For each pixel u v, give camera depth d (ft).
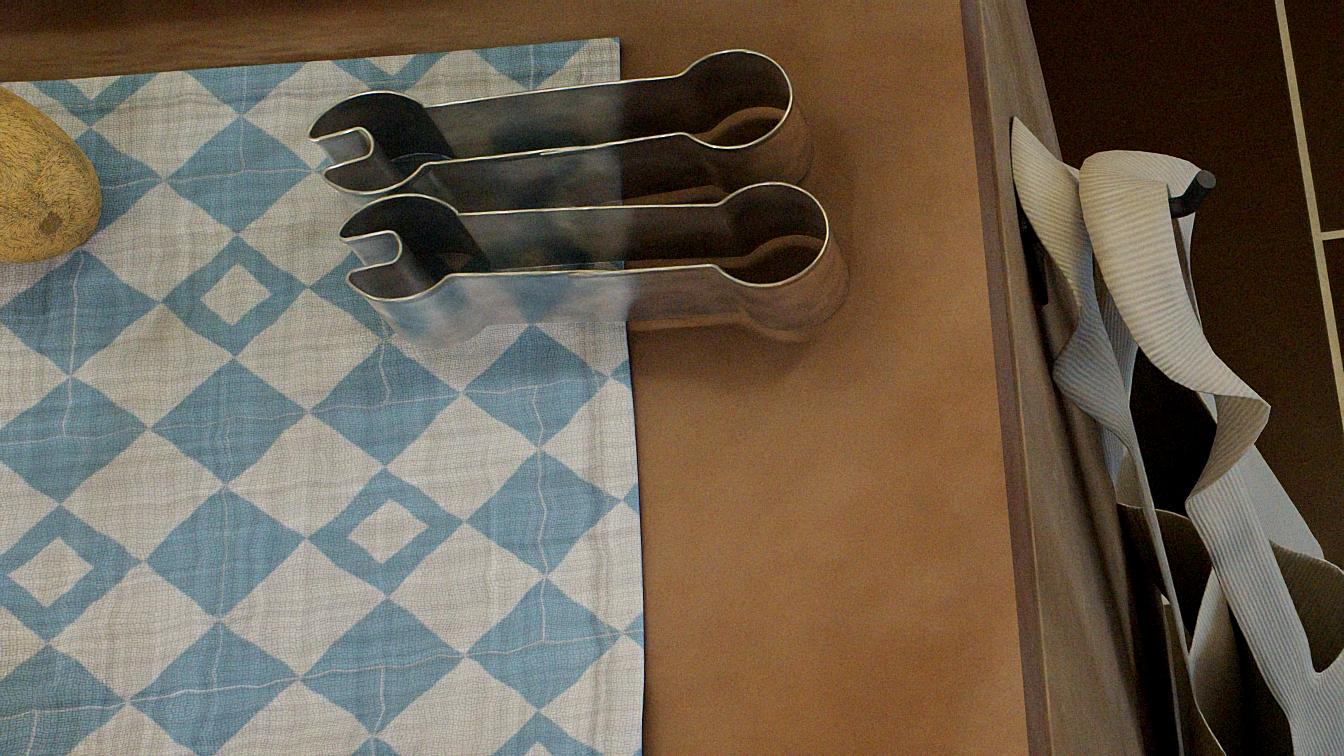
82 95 1.890
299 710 1.659
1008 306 1.954
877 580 1.700
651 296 1.758
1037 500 1.930
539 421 1.759
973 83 1.949
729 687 1.665
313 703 1.661
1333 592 3.273
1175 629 4.850
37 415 1.768
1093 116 5.438
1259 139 5.399
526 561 1.708
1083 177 2.183
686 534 1.721
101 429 1.762
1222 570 2.678
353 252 1.825
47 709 1.665
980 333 1.792
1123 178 2.194
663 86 1.802
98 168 1.860
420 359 1.782
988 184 1.952
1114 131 5.418
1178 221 2.298
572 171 1.793
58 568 1.713
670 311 1.782
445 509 1.728
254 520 1.727
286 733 1.649
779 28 1.924
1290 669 3.031
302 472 1.744
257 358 1.787
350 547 1.716
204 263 1.824
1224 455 2.408
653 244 1.794
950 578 1.700
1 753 1.649
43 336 1.797
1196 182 2.167
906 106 1.888
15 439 1.759
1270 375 5.119
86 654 1.683
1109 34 5.541
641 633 1.680
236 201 1.848
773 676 1.668
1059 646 1.953
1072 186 2.207
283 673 1.673
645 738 1.650
